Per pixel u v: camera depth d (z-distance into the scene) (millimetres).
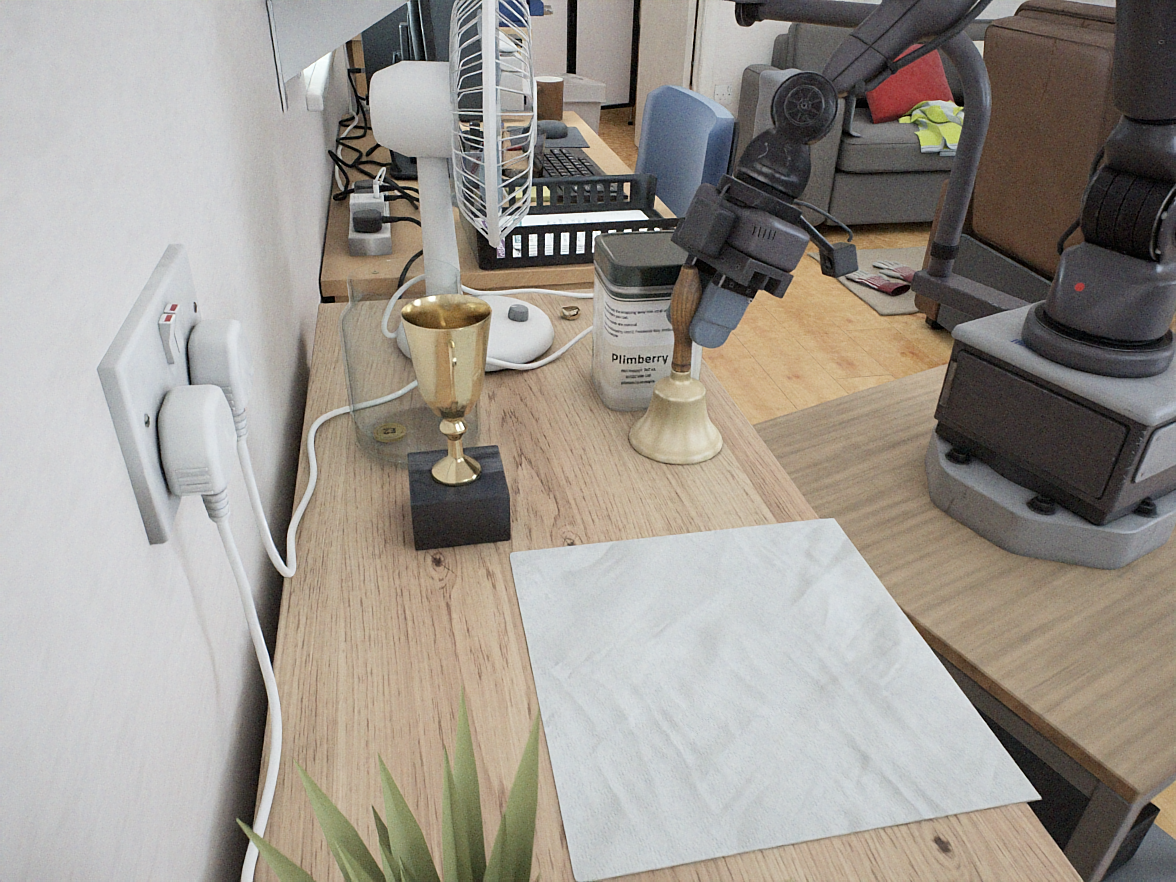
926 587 798
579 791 459
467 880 269
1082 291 789
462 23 2019
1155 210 722
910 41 624
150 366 375
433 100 766
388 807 271
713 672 533
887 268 3413
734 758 480
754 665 539
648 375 794
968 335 867
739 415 809
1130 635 752
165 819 367
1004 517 837
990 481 869
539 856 428
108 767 311
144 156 424
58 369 298
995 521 847
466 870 269
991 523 852
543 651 544
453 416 598
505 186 1471
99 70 369
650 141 1794
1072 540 820
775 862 429
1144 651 736
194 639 436
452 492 618
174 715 392
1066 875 427
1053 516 821
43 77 308
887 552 841
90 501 316
